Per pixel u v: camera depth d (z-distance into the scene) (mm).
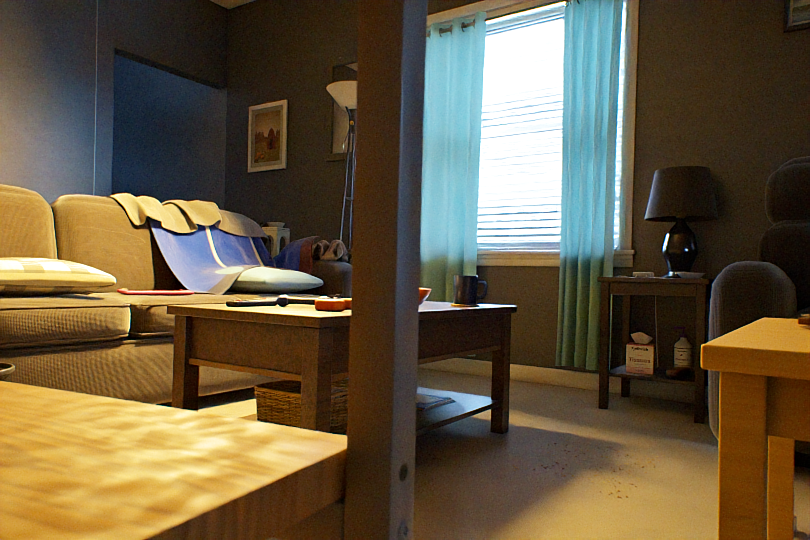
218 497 205
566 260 3129
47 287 1991
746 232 2772
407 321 260
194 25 4575
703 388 2443
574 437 2162
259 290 2806
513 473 1738
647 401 2870
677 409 2709
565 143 3171
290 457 250
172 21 4423
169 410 330
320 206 4242
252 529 213
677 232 2704
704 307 2446
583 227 3075
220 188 4850
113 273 2645
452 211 3506
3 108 3541
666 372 2577
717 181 2842
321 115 4253
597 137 3046
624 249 3052
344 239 4113
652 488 1651
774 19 2734
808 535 1382
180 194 5140
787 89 2699
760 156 2748
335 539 262
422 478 1672
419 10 264
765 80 2746
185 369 1636
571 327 3123
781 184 2423
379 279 255
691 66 2916
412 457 268
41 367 1940
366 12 260
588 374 3149
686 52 2930
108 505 196
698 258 2879
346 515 260
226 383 2533
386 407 252
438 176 3603
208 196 4932
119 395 2153
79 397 359
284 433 288
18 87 3604
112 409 330
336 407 1637
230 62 4808
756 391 515
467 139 3529
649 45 3025
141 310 2232
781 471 982
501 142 3487
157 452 254
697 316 2459
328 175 4206
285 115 4423
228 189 4796
